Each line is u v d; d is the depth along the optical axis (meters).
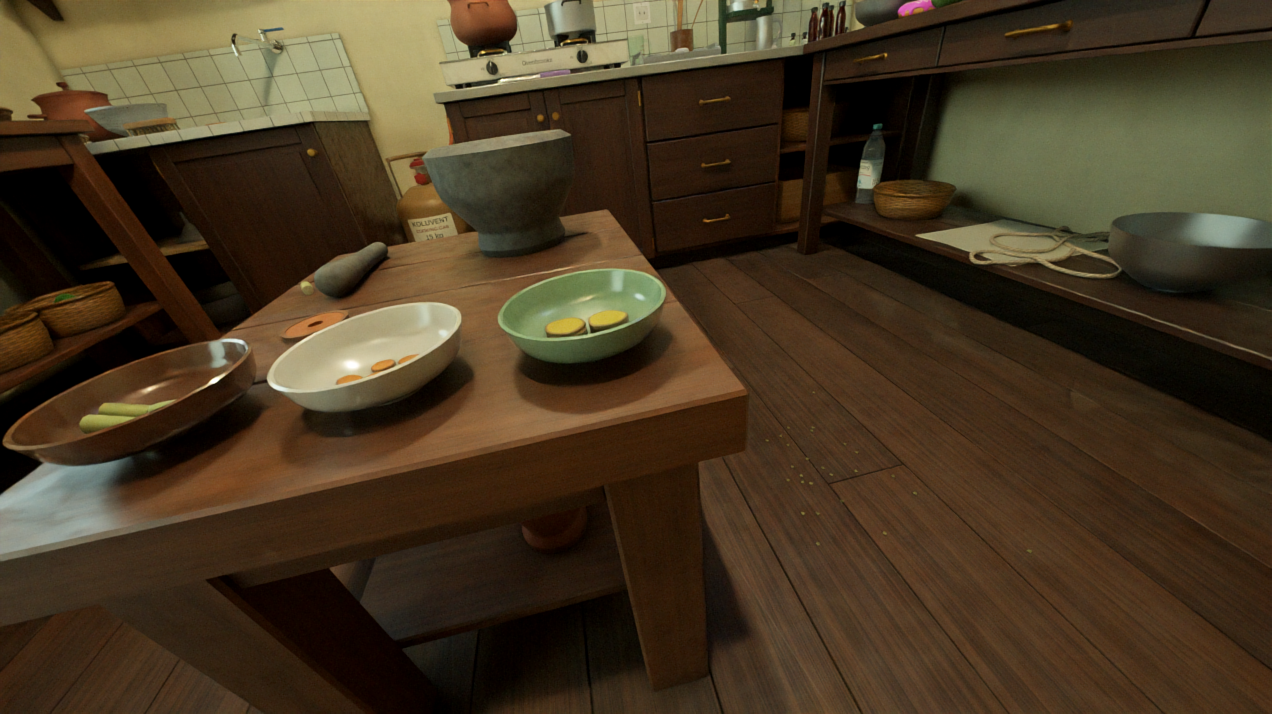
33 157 1.149
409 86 1.915
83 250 1.577
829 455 0.903
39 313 1.229
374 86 1.890
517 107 1.546
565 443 0.278
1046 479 0.785
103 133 1.530
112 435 0.260
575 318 0.362
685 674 0.564
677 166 1.765
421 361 0.292
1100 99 1.250
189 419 0.287
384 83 1.892
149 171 1.854
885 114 1.981
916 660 0.570
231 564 0.273
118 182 1.759
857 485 0.828
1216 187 1.060
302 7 1.711
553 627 0.667
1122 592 0.607
